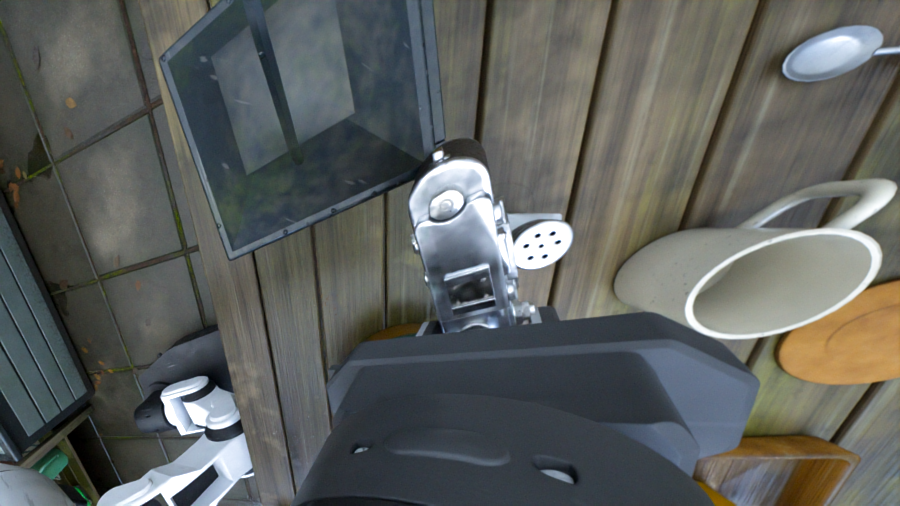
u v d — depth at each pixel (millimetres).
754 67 237
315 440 544
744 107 247
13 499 150
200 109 199
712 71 244
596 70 263
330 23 136
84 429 1977
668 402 79
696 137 261
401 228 360
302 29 135
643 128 268
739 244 234
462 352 123
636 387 83
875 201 205
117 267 1327
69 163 1184
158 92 974
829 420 312
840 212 254
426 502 60
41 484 172
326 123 153
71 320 1569
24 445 1329
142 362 1534
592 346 100
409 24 160
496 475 60
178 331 1373
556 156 293
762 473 345
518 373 105
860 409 303
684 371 90
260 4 85
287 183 194
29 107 1138
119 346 1540
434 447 68
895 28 213
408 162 182
